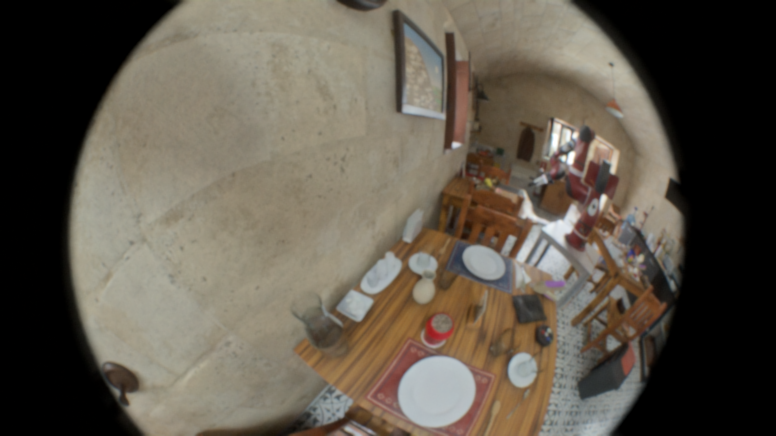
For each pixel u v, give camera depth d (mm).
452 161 1448
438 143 958
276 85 190
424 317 506
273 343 372
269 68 161
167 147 95
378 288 601
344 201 457
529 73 1472
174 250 145
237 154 197
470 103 1662
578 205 2768
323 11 137
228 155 185
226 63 100
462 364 348
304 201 349
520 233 710
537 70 1244
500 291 548
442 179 1302
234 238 239
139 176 68
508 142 2678
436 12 377
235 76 127
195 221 170
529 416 168
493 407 236
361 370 380
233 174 205
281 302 371
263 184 258
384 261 607
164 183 109
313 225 395
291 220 337
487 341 407
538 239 860
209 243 199
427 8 316
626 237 842
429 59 500
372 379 359
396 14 240
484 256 690
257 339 323
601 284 886
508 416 198
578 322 768
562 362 622
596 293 951
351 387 339
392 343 443
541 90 1543
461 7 376
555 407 351
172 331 134
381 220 665
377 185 563
